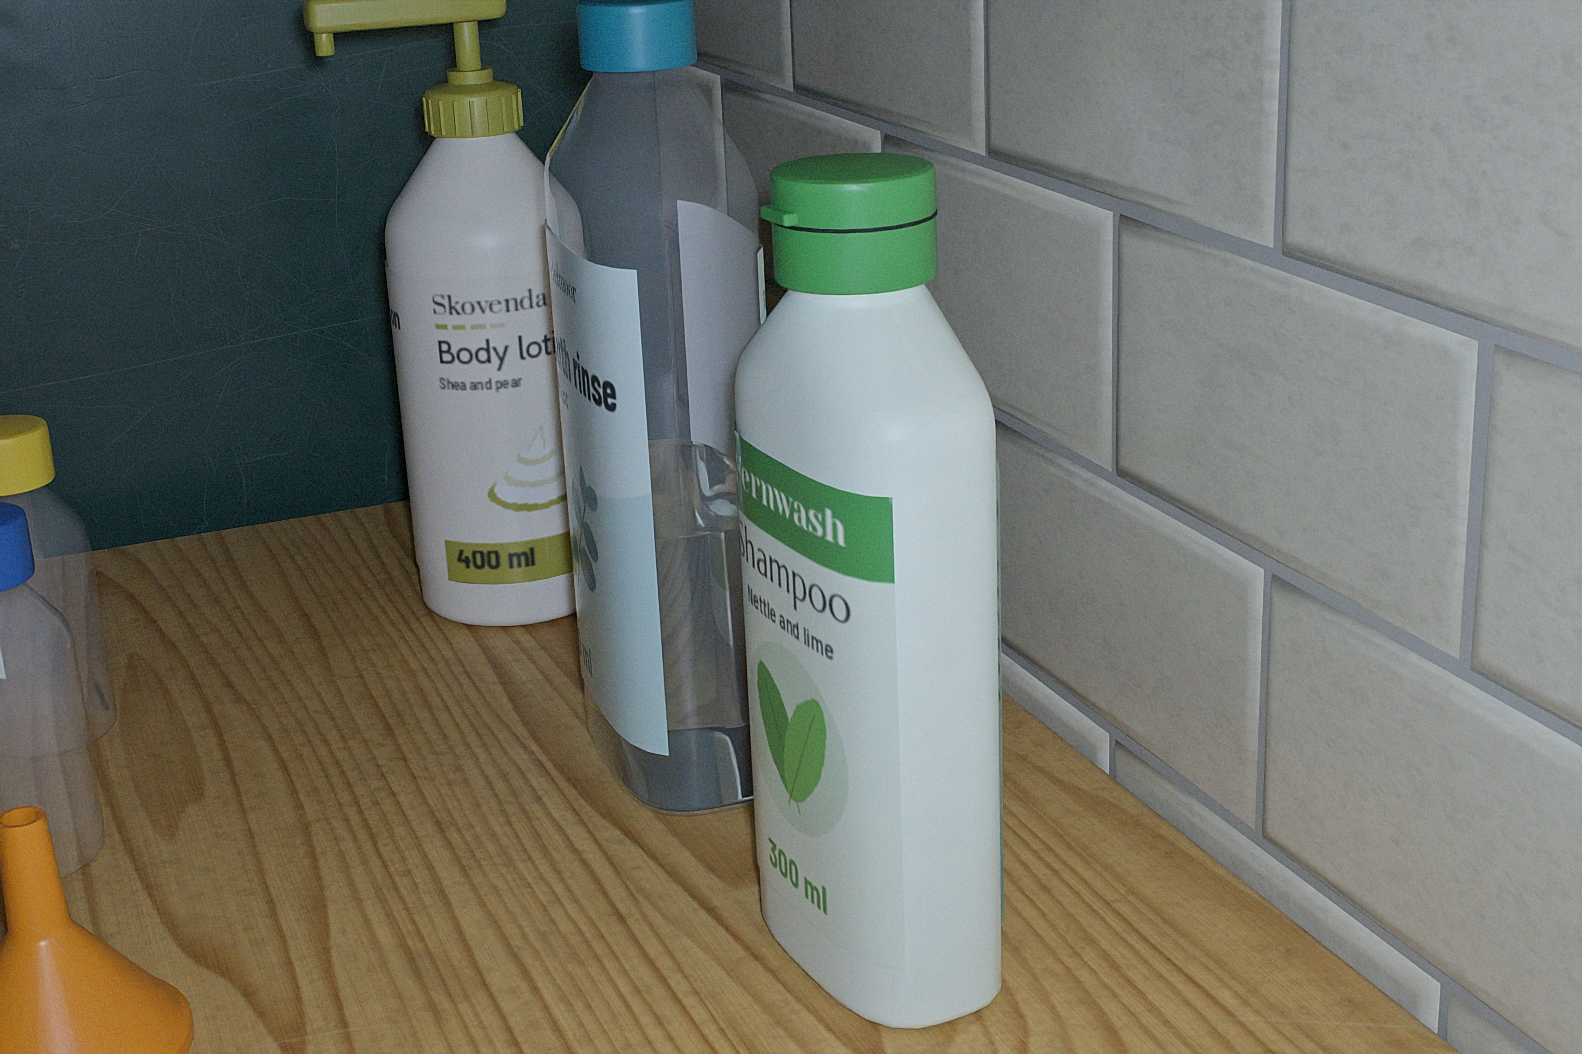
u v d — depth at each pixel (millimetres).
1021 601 680
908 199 467
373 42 877
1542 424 443
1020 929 554
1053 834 600
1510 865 476
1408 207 471
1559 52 421
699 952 550
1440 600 484
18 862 491
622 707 616
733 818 617
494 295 715
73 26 833
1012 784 630
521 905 576
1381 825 518
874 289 470
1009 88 632
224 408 898
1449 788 491
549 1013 526
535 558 747
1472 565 474
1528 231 437
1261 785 569
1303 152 503
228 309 887
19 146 839
